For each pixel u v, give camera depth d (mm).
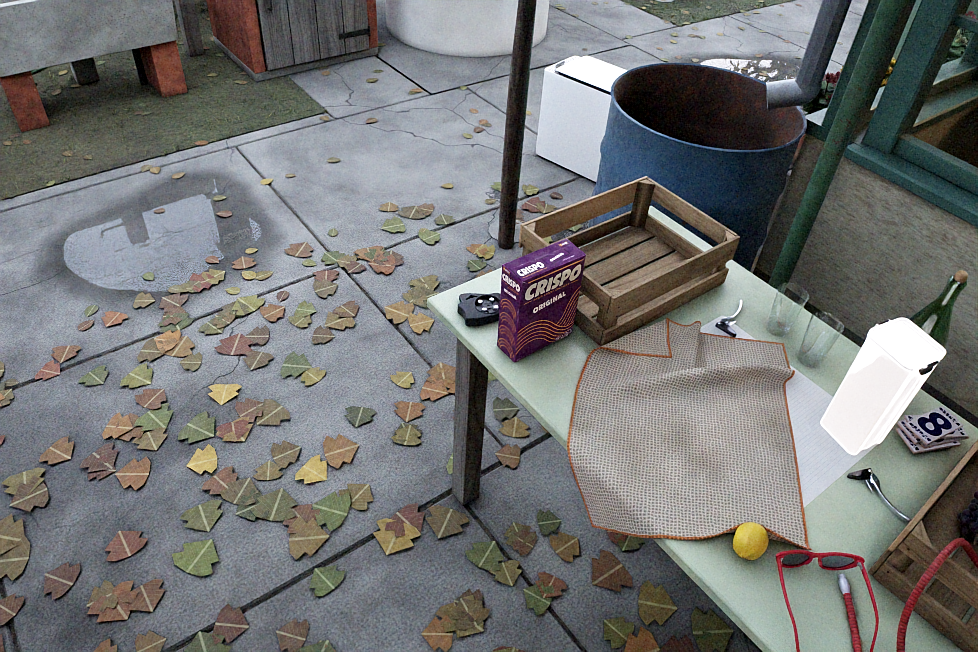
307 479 2052
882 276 2076
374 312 2610
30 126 3443
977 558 1051
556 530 1988
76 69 3786
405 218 3064
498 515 2014
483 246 2940
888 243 2023
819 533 1178
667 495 1216
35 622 1694
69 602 1739
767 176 1957
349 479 2071
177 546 1876
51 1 3154
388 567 1874
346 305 2622
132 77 3944
